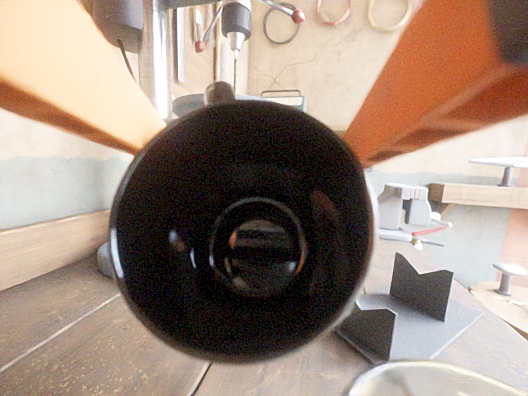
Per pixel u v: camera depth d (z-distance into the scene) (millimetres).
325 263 101
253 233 150
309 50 980
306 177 107
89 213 355
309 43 976
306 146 87
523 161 794
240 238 149
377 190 992
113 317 224
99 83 54
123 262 62
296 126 81
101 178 389
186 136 81
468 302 281
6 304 236
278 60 1018
